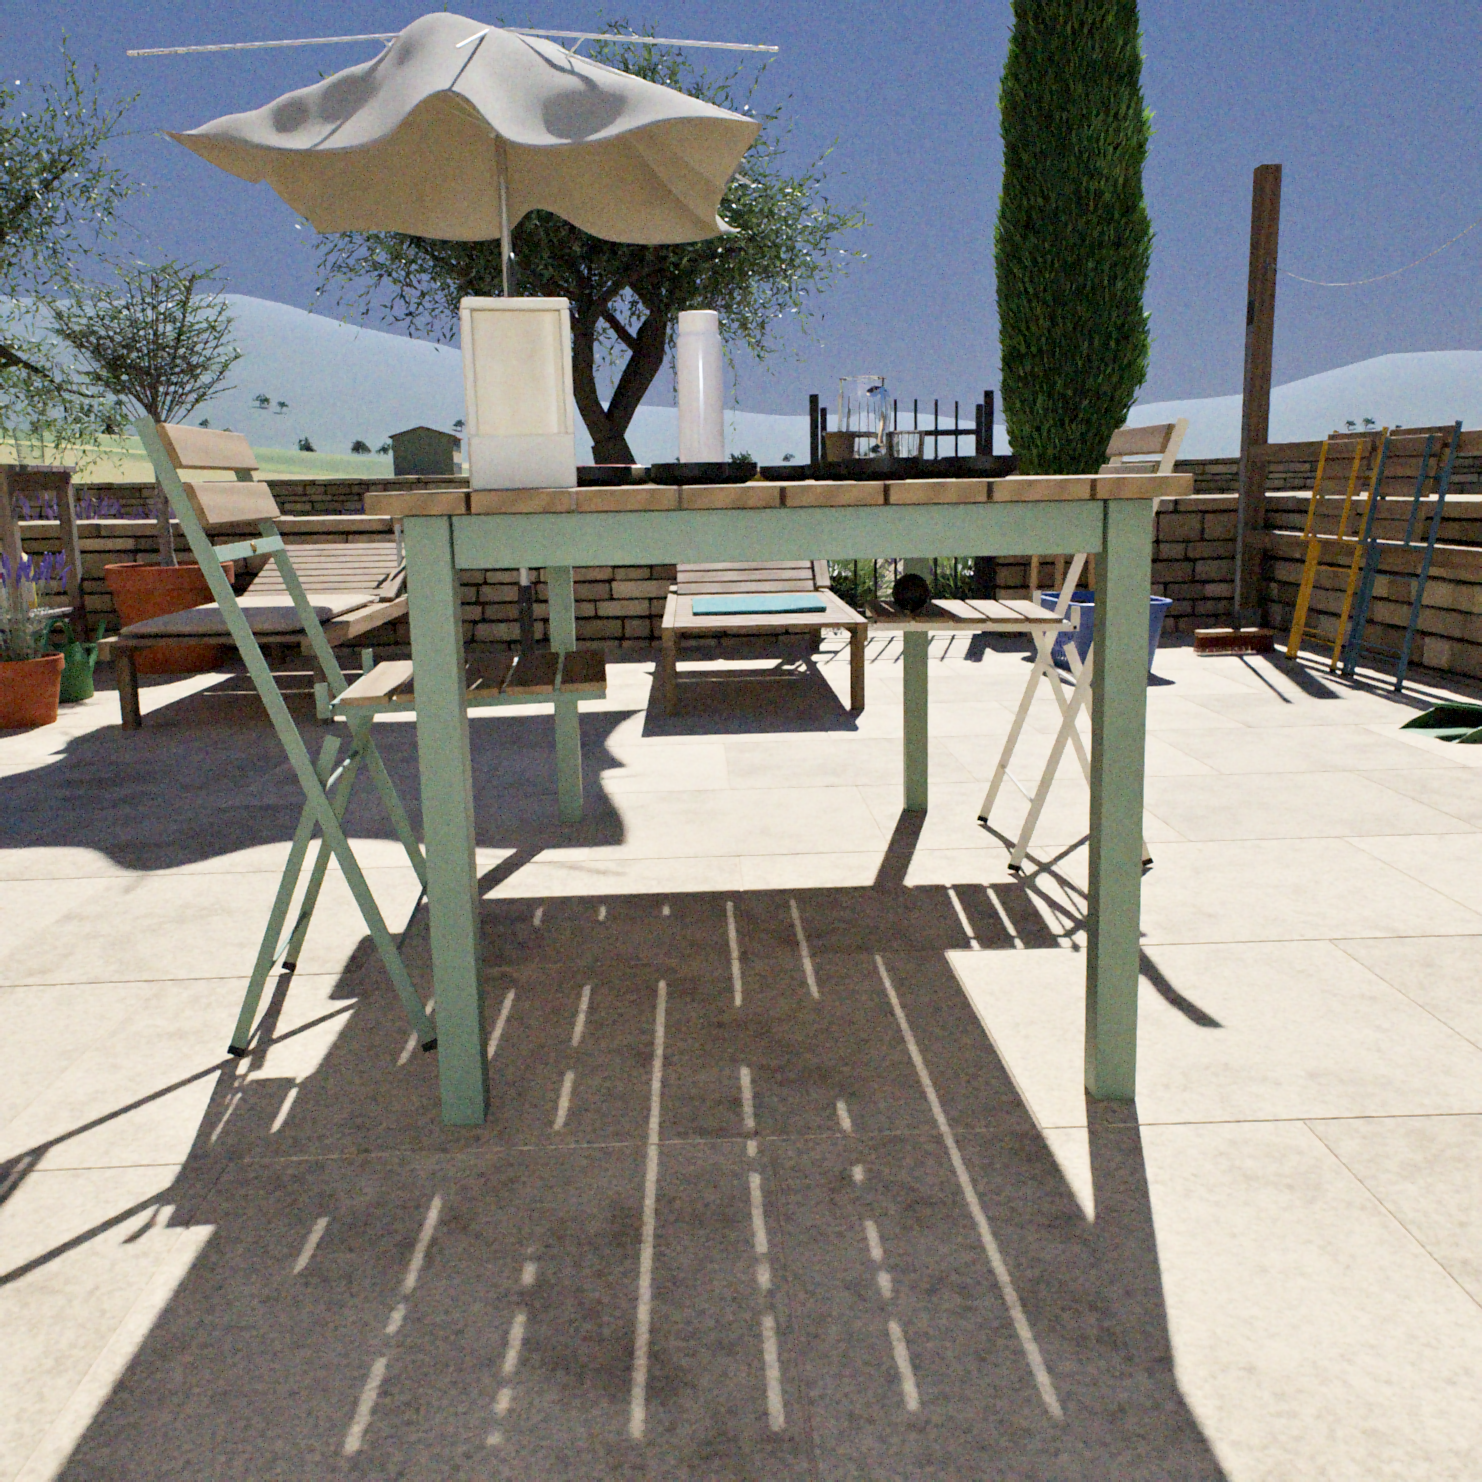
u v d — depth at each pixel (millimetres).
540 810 3226
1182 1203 1440
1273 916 2348
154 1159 1588
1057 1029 1892
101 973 2204
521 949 2266
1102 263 12472
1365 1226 1392
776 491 1494
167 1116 1695
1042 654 2914
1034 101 12486
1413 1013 1924
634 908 2469
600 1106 1690
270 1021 1987
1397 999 1975
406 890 2612
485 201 5608
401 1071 1806
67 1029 1979
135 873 2775
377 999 2061
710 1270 1336
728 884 2601
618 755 3853
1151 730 4044
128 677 4406
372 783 3563
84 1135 1652
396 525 5739
